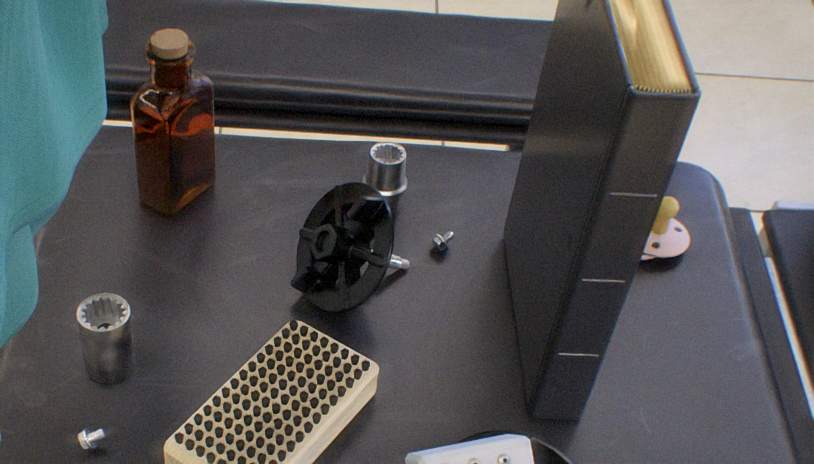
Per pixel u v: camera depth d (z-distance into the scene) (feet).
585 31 1.891
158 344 2.286
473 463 1.123
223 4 3.155
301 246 2.420
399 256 2.485
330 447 2.133
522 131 2.991
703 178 2.695
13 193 1.352
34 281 1.762
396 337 2.329
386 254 2.232
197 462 2.005
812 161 7.168
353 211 2.253
